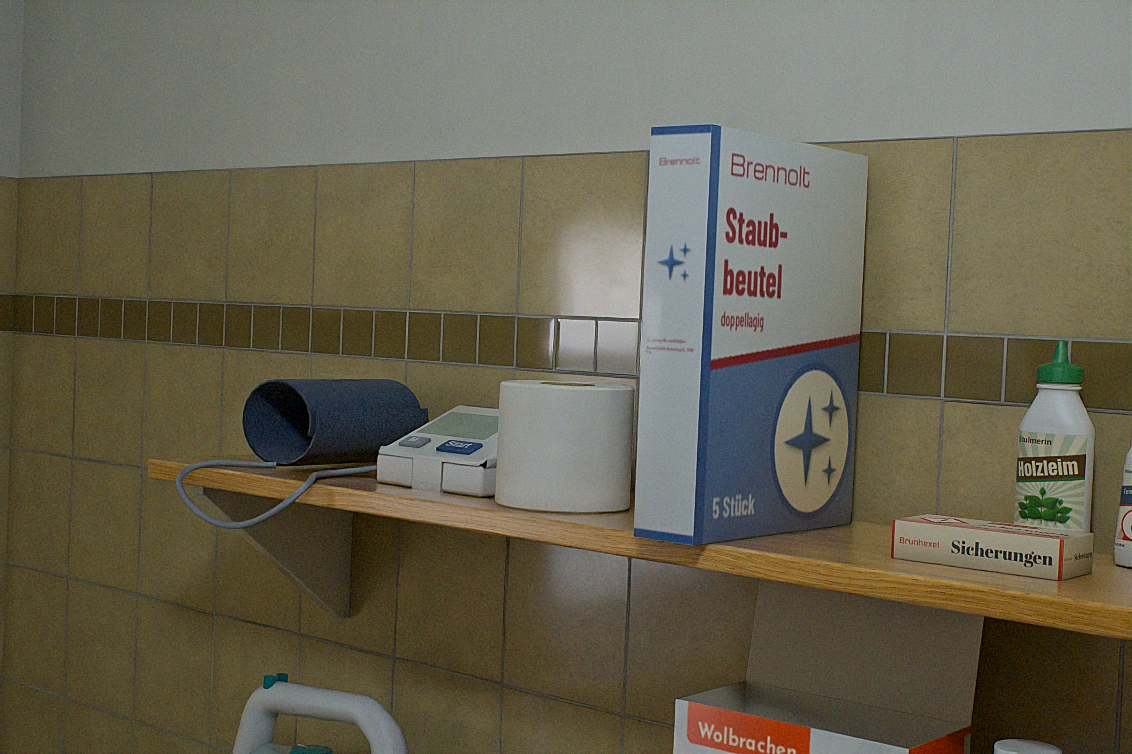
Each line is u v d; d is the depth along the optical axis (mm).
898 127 1299
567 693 1524
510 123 1578
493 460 1375
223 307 1869
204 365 1893
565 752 1525
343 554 1715
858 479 1320
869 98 1317
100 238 2035
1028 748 1081
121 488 2002
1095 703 1189
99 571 2032
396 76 1684
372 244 1705
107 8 2030
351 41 1730
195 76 1910
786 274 1203
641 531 1157
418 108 1662
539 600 1547
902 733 1213
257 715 1639
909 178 1291
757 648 1296
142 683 1970
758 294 1176
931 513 1276
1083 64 1199
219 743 1870
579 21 1520
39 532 2123
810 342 1233
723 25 1412
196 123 1908
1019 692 1228
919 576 1038
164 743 1940
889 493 1301
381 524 1693
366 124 1714
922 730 1203
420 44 1661
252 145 1839
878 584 1056
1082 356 1196
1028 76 1227
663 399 1145
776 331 1196
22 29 2157
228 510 1603
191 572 1907
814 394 1242
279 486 1457
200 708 1894
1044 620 982
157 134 1959
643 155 1467
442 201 1636
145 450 1969
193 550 1905
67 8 2089
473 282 1607
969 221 1257
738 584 1397
